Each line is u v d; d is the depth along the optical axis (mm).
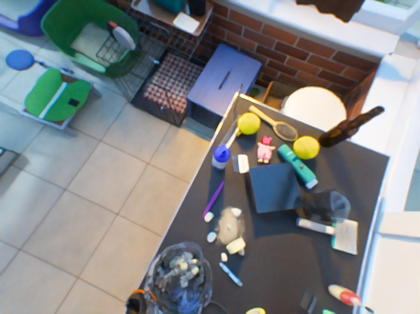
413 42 1202
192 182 743
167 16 1279
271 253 690
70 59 1779
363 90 1240
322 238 709
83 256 1397
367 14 1156
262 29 1326
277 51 1418
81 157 1567
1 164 1480
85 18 1863
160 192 1516
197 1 1198
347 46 1181
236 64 1484
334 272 684
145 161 1573
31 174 1526
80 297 1341
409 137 965
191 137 1637
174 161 1580
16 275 1367
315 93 1070
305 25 1190
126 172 1547
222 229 703
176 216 711
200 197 730
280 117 822
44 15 1742
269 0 1228
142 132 1634
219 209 721
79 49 1773
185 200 724
